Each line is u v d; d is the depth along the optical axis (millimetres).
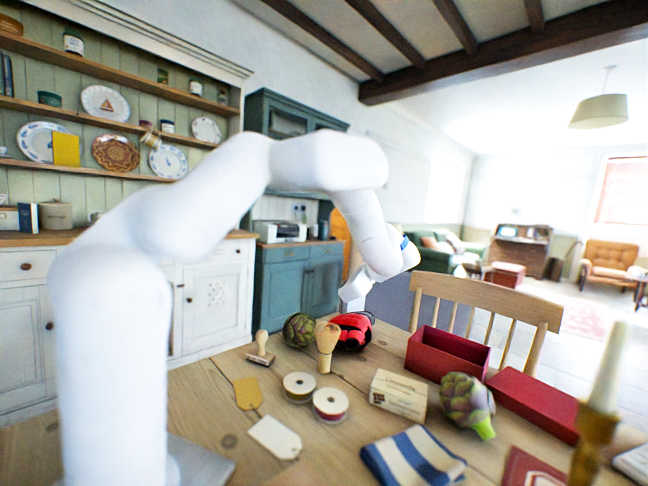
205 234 307
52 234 1286
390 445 421
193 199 299
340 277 2782
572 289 4757
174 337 1661
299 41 2486
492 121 4118
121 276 246
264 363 620
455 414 468
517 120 3992
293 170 374
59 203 1441
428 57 2571
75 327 229
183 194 299
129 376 263
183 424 449
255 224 2247
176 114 1865
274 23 2263
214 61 1793
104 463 264
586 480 300
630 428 524
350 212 545
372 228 560
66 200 1545
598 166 4971
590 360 2278
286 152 380
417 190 4699
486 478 399
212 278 1781
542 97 3196
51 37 1405
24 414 1229
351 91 3126
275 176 408
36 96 1401
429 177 4951
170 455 385
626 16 1707
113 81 1585
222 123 2097
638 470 413
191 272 1668
